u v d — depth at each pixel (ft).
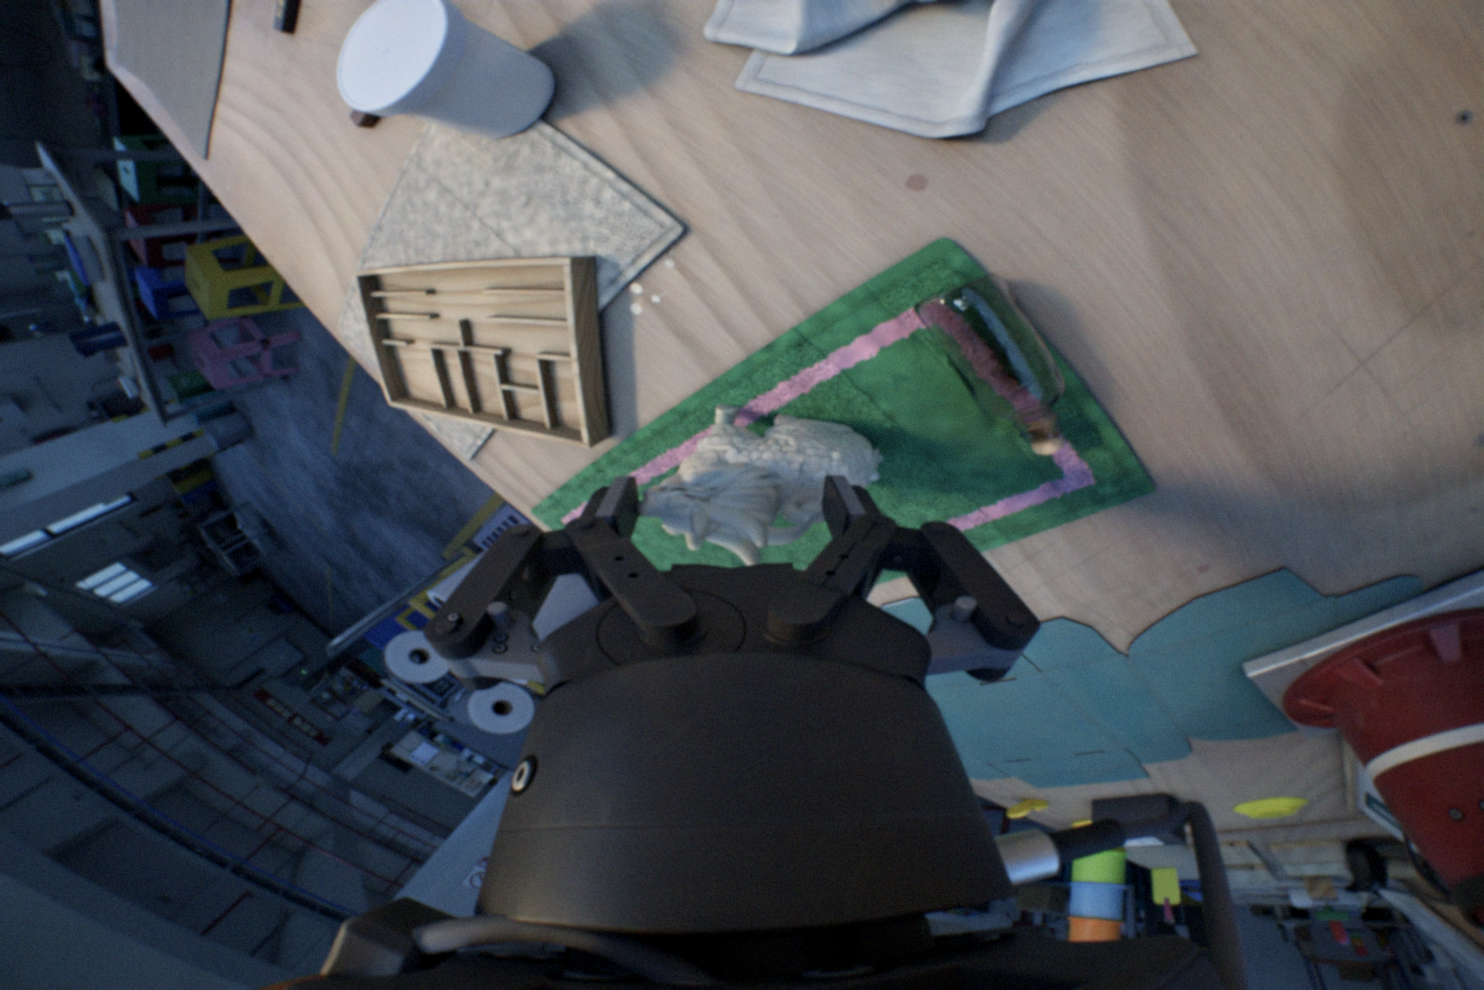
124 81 0.823
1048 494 0.792
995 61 0.365
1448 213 0.295
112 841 5.139
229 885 6.514
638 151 0.655
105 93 3.025
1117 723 1.140
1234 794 1.271
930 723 0.204
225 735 18.148
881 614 0.349
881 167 0.576
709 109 0.580
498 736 8.785
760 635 0.325
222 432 8.195
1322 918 1.529
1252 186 0.403
